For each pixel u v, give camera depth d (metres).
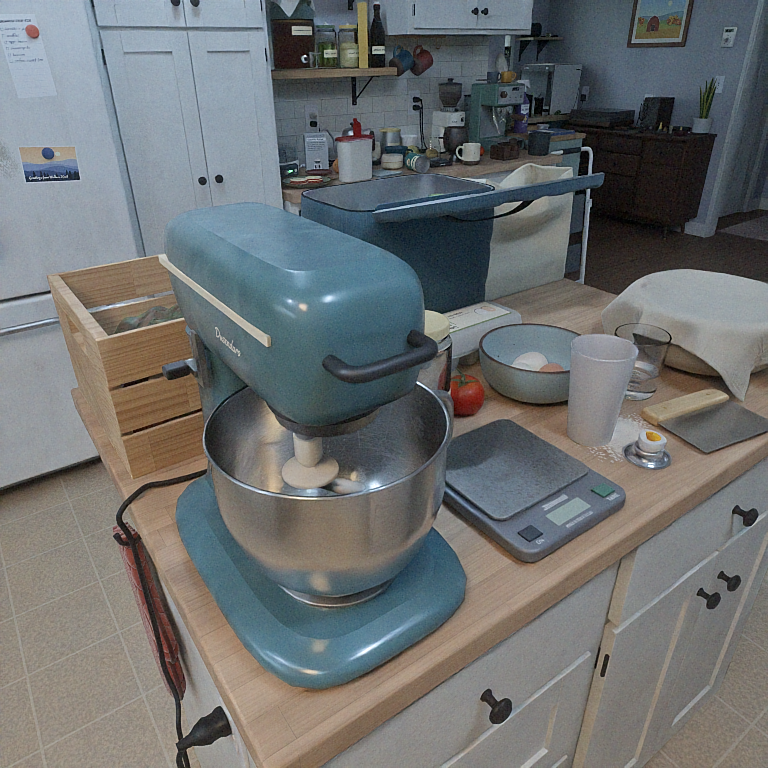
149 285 1.002
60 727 1.436
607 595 0.823
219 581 0.597
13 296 1.864
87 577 1.848
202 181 2.167
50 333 1.965
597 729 0.963
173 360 0.764
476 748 0.714
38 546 1.968
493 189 1.093
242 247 0.476
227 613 0.571
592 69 5.484
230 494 0.480
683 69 4.844
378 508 0.463
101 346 0.704
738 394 0.943
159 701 1.491
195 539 0.649
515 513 0.686
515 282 1.355
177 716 0.841
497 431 0.831
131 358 0.730
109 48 1.879
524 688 0.728
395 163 2.837
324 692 0.526
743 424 0.874
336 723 0.502
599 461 0.816
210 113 2.124
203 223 0.545
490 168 2.934
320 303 0.406
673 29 4.810
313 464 0.534
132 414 0.759
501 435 0.822
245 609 0.564
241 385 0.615
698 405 0.910
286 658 0.520
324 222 1.029
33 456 2.085
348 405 0.448
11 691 1.519
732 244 4.886
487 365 0.934
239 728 0.521
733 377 0.929
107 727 1.435
